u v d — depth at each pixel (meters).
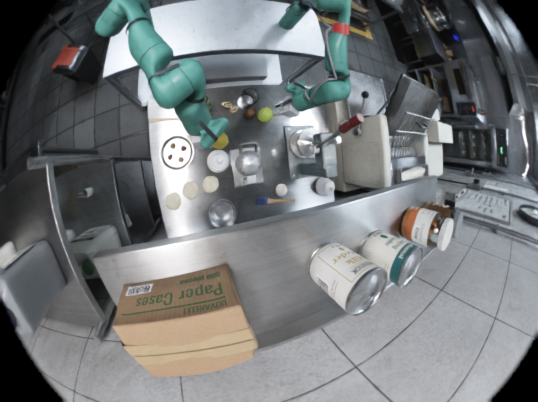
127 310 0.168
